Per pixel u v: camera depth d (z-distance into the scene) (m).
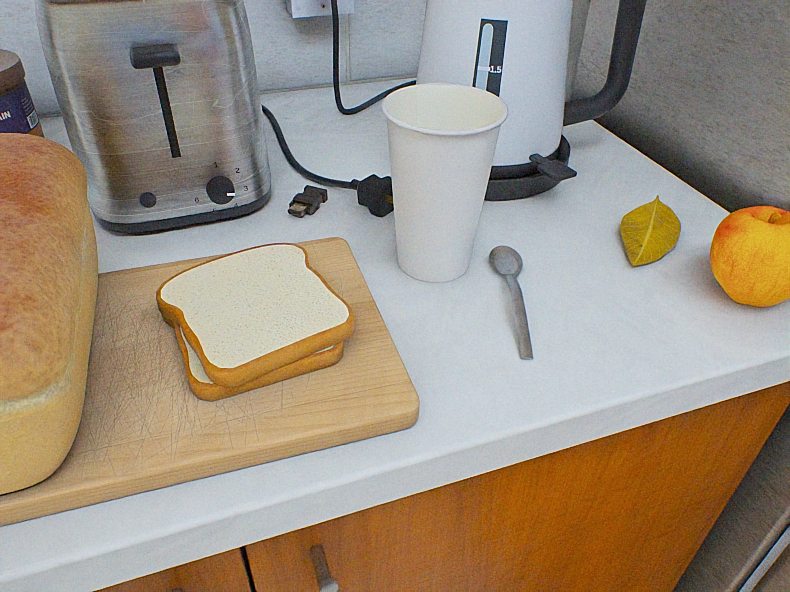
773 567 0.672
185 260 0.490
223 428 0.360
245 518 0.345
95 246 0.437
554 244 0.548
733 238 0.454
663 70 0.679
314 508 0.362
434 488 0.431
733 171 0.618
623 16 0.574
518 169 0.599
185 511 0.338
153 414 0.368
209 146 0.516
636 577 0.684
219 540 0.349
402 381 0.392
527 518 0.507
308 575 0.445
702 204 0.607
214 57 0.480
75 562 0.319
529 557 0.555
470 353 0.438
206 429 0.360
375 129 0.732
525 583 0.588
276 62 0.798
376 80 0.859
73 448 0.348
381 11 0.804
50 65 0.468
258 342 0.380
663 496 0.574
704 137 0.644
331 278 0.474
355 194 0.611
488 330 0.458
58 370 0.289
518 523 0.507
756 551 0.689
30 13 0.679
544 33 0.536
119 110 0.476
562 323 0.465
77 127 0.485
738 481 0.614
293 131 0.724
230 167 0.534
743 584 0.739
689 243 0.552
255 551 0.404
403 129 0.421
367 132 0.725
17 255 0.303
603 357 0.437
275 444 0.354
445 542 0.484
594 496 0.524
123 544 0.324
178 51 0.449
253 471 0.359
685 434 0.512
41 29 0.456
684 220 0.583
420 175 0.436
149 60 0.438
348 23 0.800
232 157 0.530
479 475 0.441
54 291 0.303
